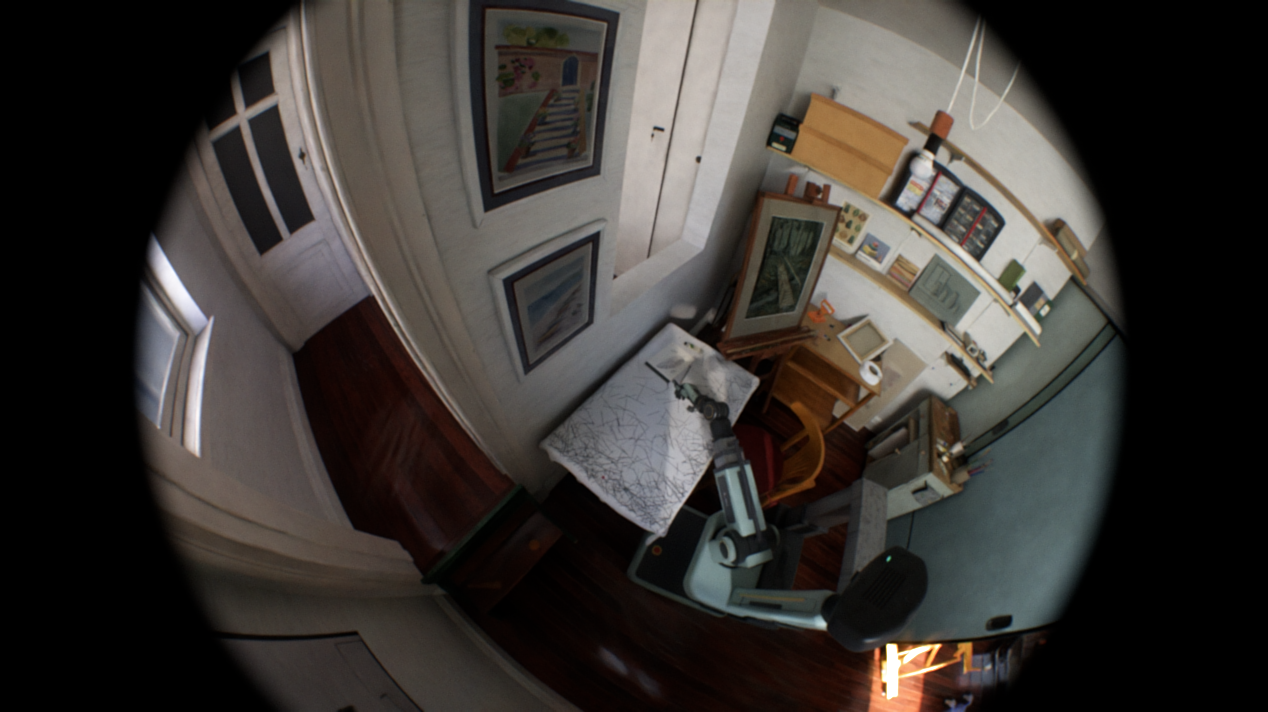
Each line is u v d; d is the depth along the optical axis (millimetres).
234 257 705
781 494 1274
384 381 1380
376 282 393
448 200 385
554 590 1355
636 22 366
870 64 791
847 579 508
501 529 1278
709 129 1085
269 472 579
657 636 1257
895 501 1447
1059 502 345
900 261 1397
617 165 642
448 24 185
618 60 397
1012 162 530
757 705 980
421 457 1183
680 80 1032
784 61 877
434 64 219
